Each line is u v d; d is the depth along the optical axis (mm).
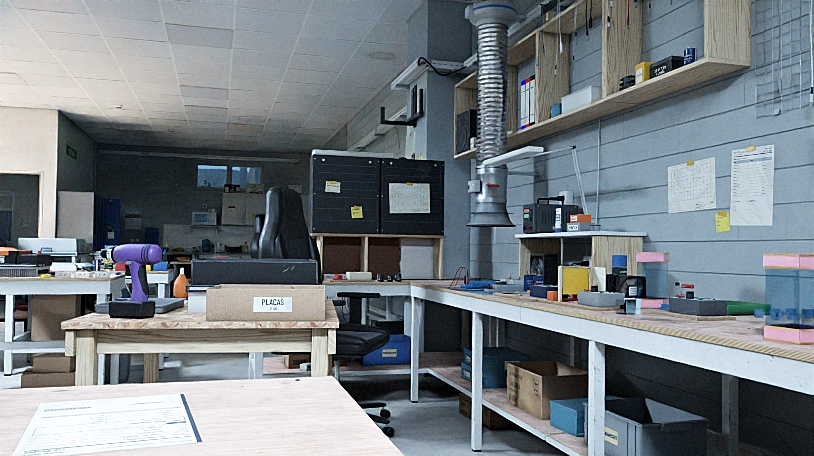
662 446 2379
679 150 2956
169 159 13367
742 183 2593
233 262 1998
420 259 4920
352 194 4634
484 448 3365
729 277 2654
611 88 3173
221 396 774
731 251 2645
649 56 3176
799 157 2343
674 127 2991
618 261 2986
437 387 4851
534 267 3761
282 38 6410
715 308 2149
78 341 1721
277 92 8607
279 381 865
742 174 2594
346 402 751
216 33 6255
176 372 5312
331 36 6329
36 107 9732
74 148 11001
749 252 2555
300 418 678
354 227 4633
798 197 2345
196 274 1976
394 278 4864
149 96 8940
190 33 6264
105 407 710
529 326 4339
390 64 7256
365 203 4658
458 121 5127
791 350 1482
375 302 8558
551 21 3702
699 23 2846
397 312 7050
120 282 4536
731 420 2408
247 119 10452
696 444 2420
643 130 3209
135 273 1802
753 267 2535
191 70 7602
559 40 3887
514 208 4593
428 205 4782
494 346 4509
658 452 2373
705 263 2784
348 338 3455
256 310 1765
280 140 12439
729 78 2676
